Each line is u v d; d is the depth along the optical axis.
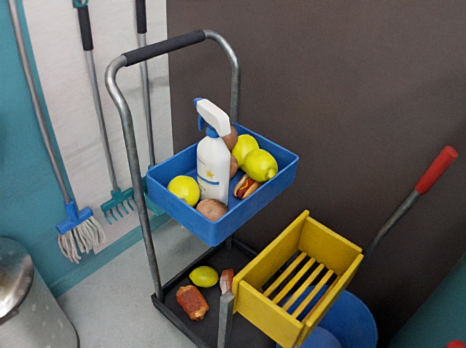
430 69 0.610
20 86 0.804
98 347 1.135
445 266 0.789
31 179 0.960
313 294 0.870
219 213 0.716
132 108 1.135
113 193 1.207
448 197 0.707
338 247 0.874
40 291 0.868
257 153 0.813
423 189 0.673
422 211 0.772
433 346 0.569
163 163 0.810
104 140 1.065
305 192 1.012
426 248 0.808
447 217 0.730
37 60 0.806
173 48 0.755
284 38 0.806
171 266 1.417
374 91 0.719
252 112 1.000
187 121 1.234
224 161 0.714
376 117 0.746
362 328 0.913
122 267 1.397
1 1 0.659
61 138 0.978
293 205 1.073
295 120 0.909
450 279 0.802
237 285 0.759
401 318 0.977
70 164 1.048
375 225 0.891
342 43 0.713
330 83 0.784
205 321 1.100
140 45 1.001
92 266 1.344
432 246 0.793
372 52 0.677
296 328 0.687
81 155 1.066
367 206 0.881
